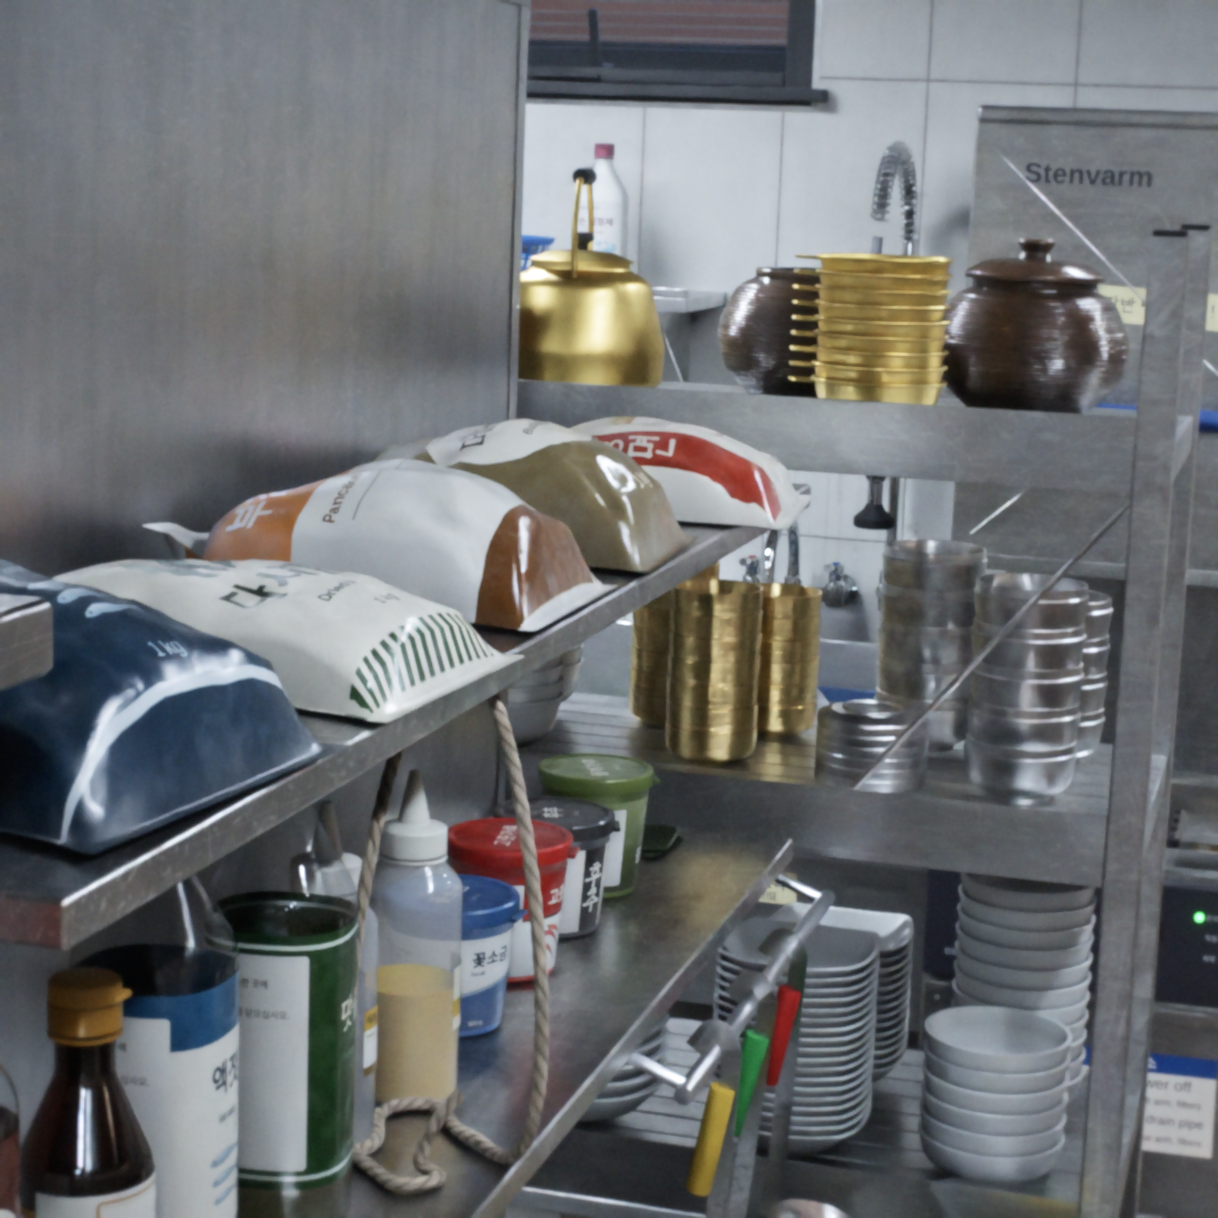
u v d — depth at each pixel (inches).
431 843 59.15
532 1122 55.42
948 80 167.35
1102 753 97.99
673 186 173.72
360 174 70.85
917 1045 178.54
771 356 91.53
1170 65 163.22
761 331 91.58
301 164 66.77
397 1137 58.06
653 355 95.49
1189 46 162.70
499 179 82.61
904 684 96.09
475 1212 54.11
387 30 71.92
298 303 67.36
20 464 53.60
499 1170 56.38
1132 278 137.83
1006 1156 89.01
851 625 175.08
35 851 36.77
